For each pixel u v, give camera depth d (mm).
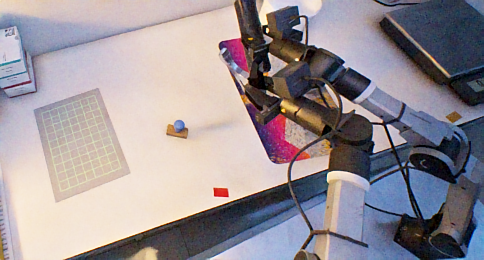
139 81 1047
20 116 992
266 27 859
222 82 1035
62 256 783
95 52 1118
